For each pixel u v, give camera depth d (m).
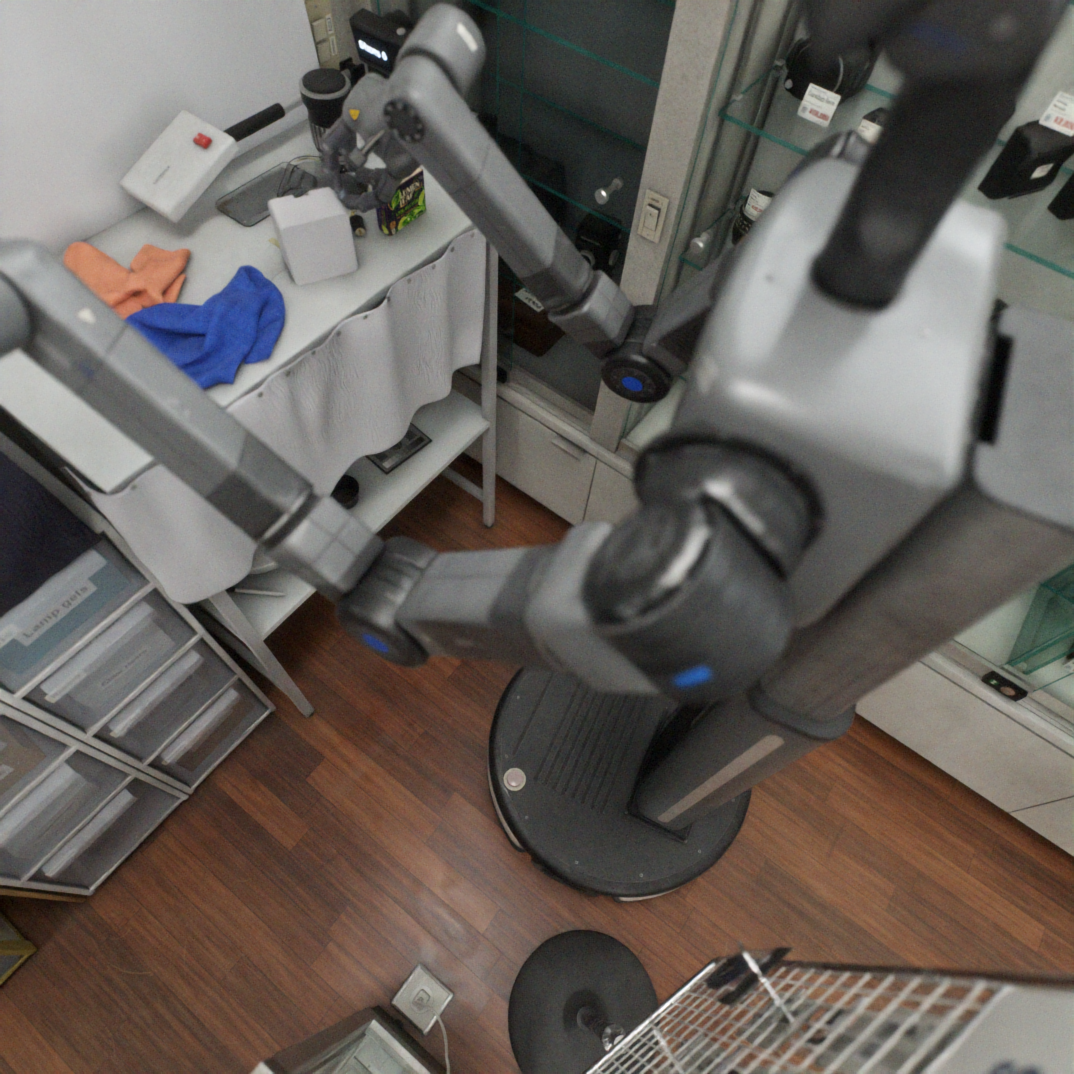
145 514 0.902
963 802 1.804
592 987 1.518
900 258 0.434
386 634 0.660
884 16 0.330
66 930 1.522
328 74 1.078
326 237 0.996
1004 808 1.723
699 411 0.456
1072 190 0.942
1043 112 1.018
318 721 1.786
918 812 1.783
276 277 1.043
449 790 1.726
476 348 1.369
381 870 1.627
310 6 1.180
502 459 2.036
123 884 1.574
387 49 1.085
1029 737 1.487
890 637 0.617
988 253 0.507
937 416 0.423
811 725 0.807
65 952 1.503
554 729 1.557
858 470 0.423
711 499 0.445
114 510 0.872
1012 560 0.485
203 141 1.003
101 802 1.374
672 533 0.413
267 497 0.642
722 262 0.804
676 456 0.460
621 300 0.936
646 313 0.959
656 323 0.896
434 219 1.136
